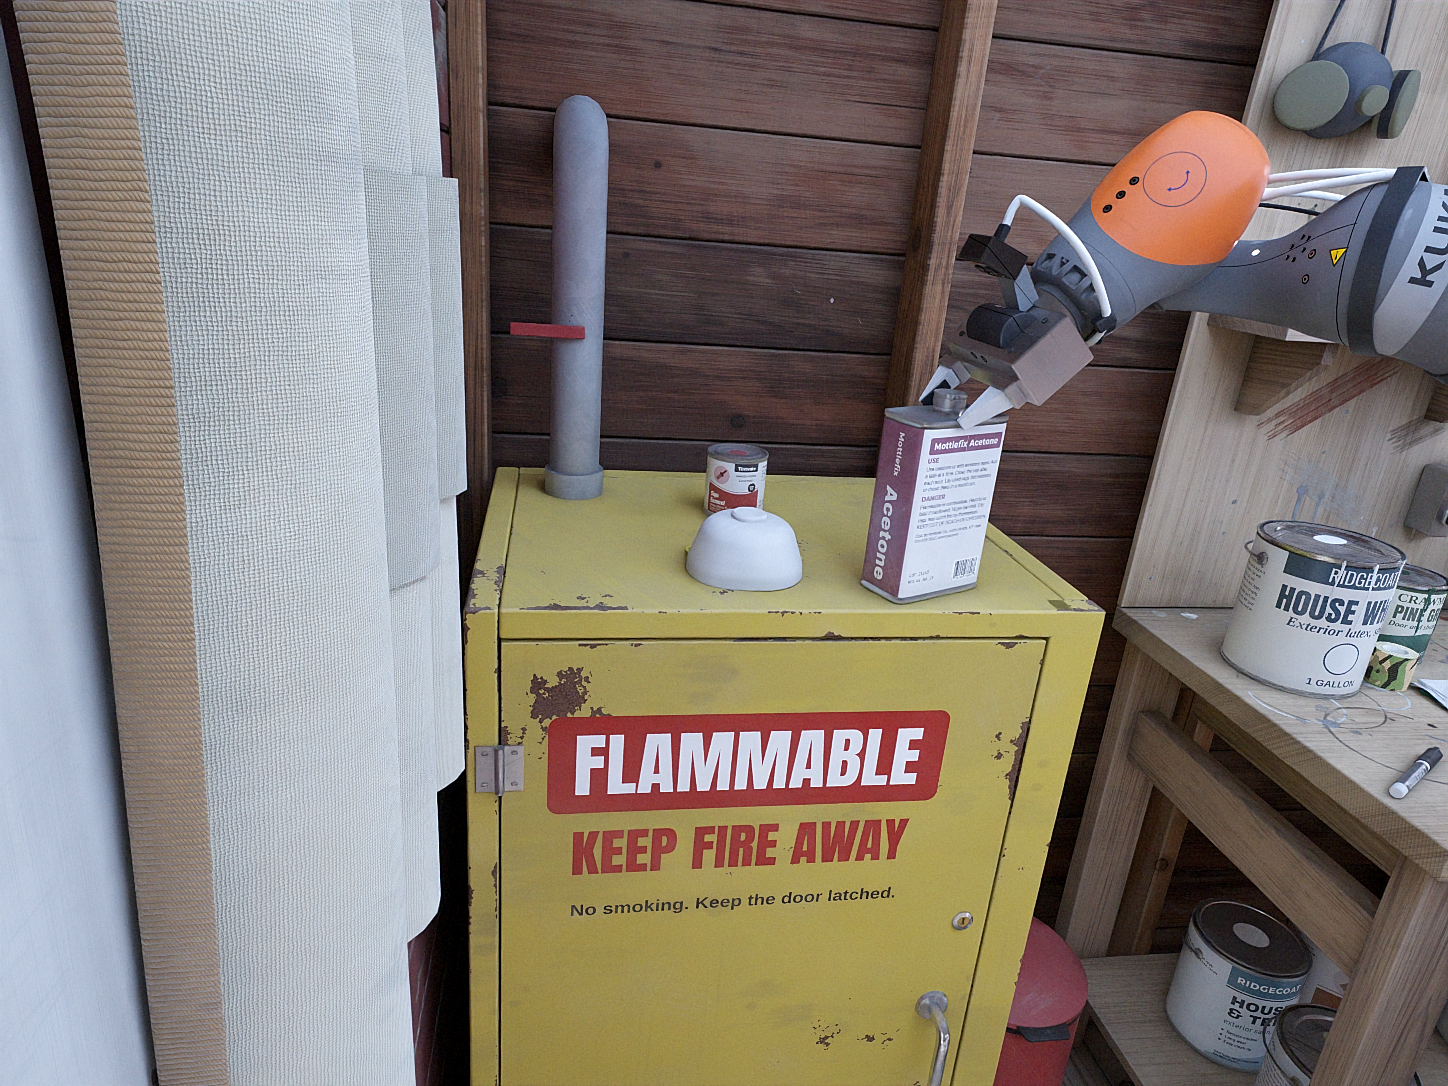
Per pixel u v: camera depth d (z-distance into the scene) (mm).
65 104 188
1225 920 1504
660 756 880
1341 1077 1078
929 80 1217
